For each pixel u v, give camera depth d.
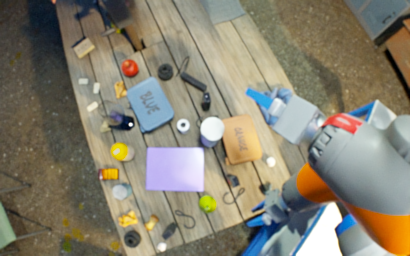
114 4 0.672
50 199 1.667
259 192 0.813
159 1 1.023
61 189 1.672
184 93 0.918
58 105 1.814
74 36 1.041
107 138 0.918
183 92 0.919
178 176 0.848
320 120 0.280
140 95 0.854
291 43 1.691
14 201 1.700
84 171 1.679
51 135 1.770
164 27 0.989
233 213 0.809
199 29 0.968
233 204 0.815
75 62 1.009
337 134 0.240
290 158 1.123
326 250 0.761
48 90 1.857
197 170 0.844
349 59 1.611
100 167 0.898
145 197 0.856
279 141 1.146
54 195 1.669
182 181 0.842
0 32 2.109
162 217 0.835
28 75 1.921
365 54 1.601
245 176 0.830
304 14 1.730
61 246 1.585
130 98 0.854
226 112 0.884
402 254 0.173
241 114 0.876
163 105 0.836
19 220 1.663
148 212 0.844
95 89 0.959
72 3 1.092
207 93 0.780
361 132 0.223
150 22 1.003
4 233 1.203
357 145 0.219
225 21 1.313
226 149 0.789
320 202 0.461
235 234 1.475
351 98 1.552
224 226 0.804
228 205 0.817
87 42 1.001
